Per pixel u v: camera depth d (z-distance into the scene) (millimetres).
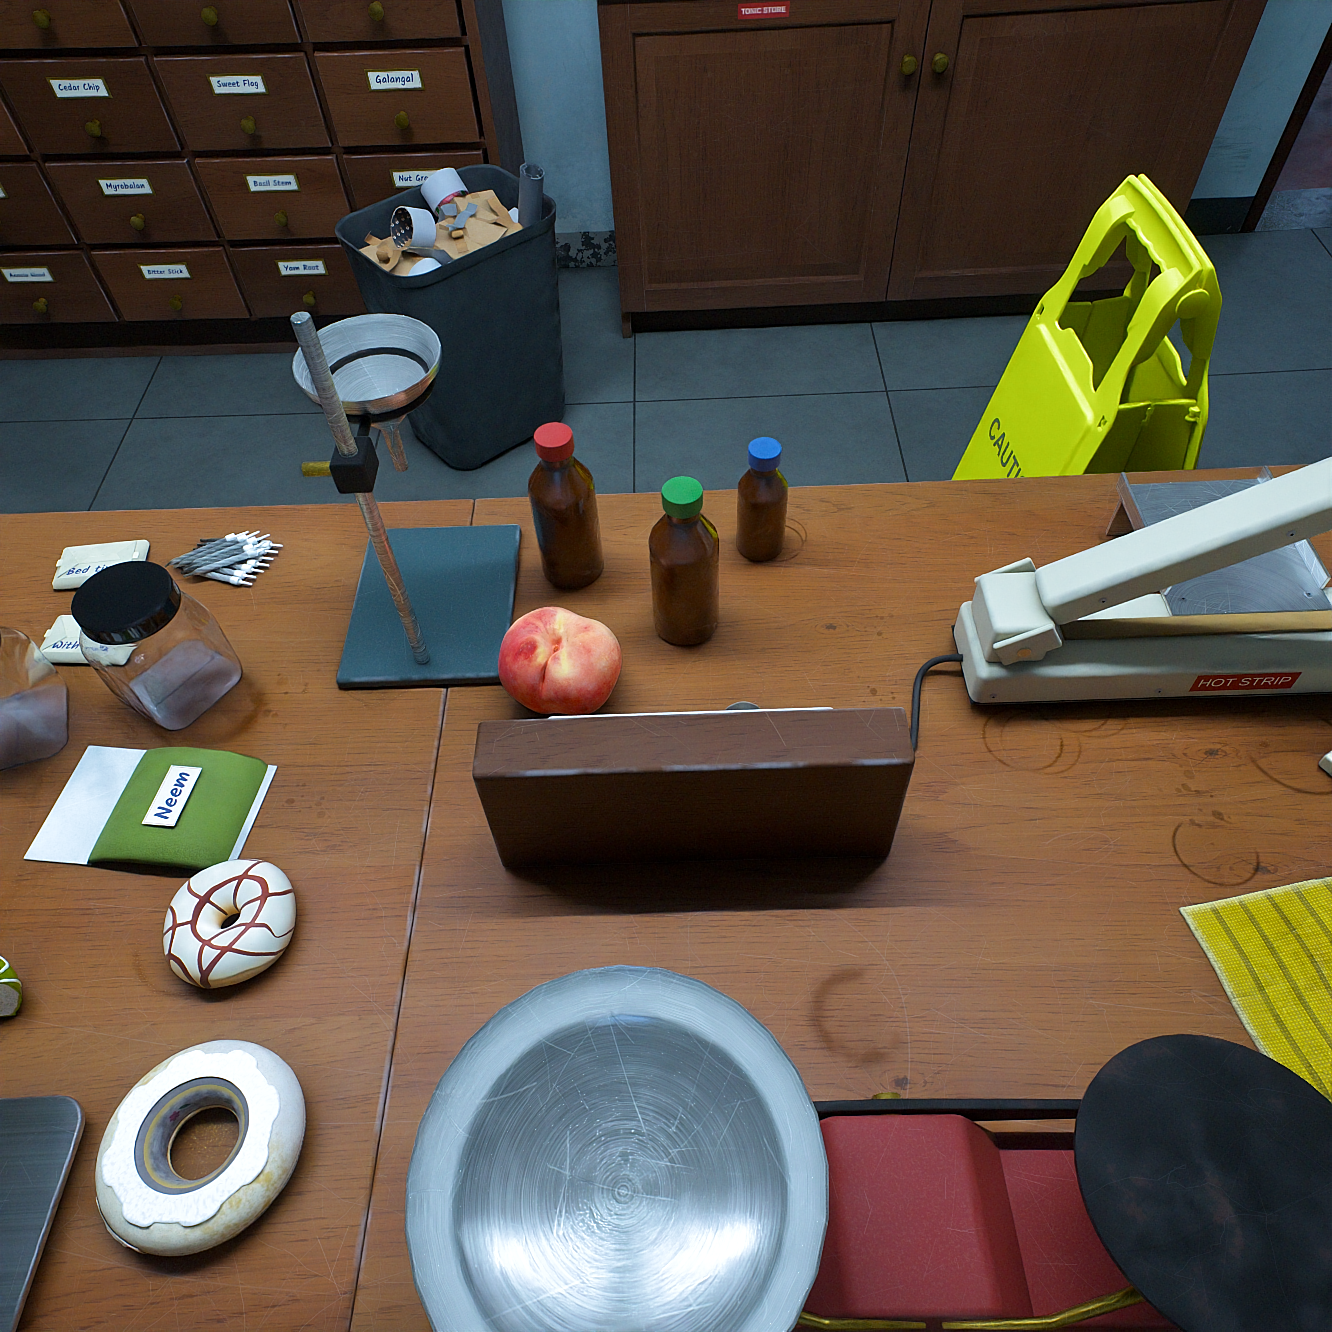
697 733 659
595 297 2739
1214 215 2758
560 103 2505
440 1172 471
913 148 2244
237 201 2275
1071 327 1273
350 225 2063
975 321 2605
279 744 819
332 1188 618
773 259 2437
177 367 2606
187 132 2163
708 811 683
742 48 2088
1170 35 2089
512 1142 495
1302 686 792
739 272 2465
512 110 2430
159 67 2068
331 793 789
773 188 2306
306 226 2319
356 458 678
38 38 2030
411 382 769
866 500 969
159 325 2567
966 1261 506
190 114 2136
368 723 829
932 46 2090
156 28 2015
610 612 894
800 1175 466
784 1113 482
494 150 2207
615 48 2082
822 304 2586
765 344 2581
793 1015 670
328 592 921
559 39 2398
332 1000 689
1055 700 802
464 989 690
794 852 730
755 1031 491
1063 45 2096
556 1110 506
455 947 708
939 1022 664
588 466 2320
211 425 2458
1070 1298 528
